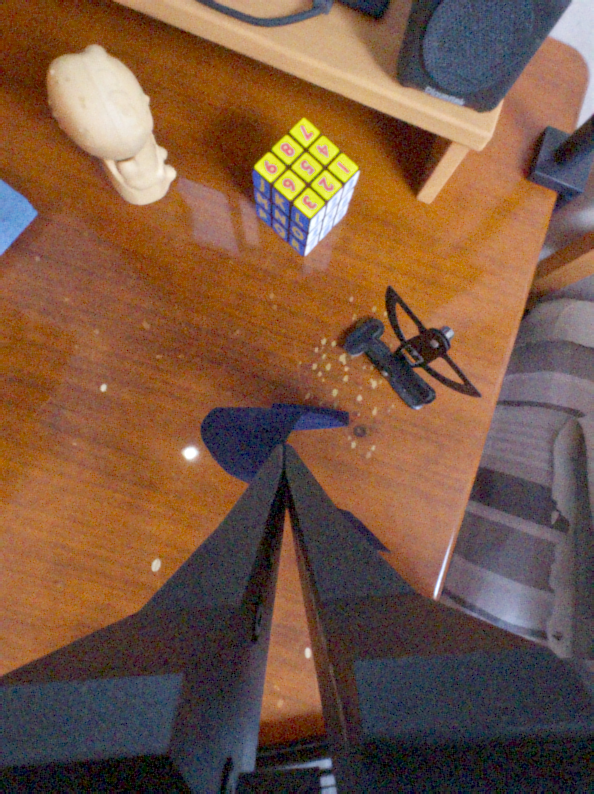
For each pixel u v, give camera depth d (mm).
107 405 281
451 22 181
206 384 289
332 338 301
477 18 176
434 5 176
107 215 291
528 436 539
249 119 308
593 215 577
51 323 281
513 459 543
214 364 290
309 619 79
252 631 66
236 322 294
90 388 280
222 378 290
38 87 293
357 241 309
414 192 317
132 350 285
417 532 296
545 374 571
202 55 308
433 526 298
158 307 289
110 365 283
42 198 287
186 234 296
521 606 497
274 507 85
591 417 493
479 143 235
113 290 287
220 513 283
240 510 79
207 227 298
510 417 567
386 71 224
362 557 65
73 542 271
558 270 607
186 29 227
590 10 350
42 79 294
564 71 340
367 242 310
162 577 275
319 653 67
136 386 284
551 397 549
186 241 295
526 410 555
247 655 63
